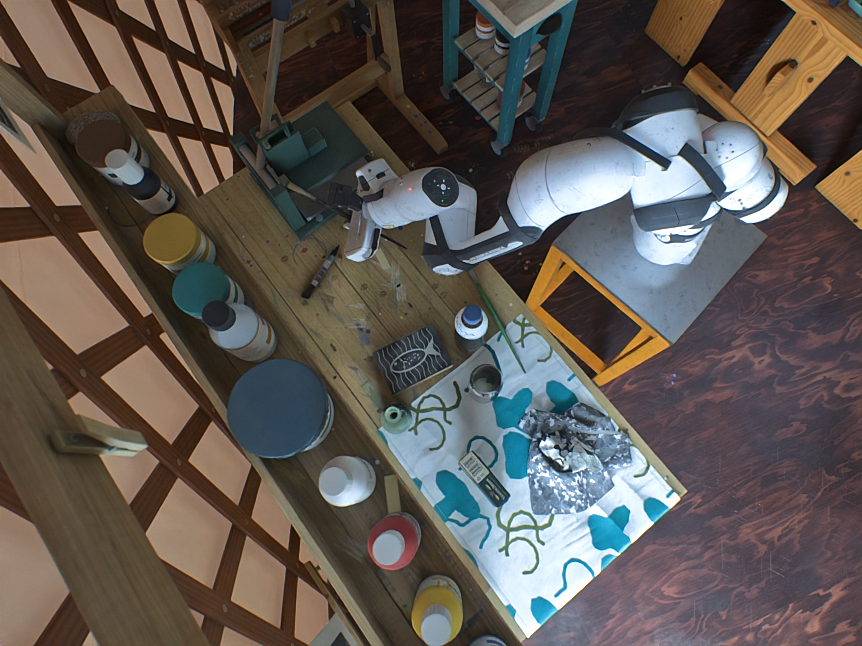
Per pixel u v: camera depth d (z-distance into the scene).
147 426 1.051
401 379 1.118
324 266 1.195
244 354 0.718
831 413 2.002
